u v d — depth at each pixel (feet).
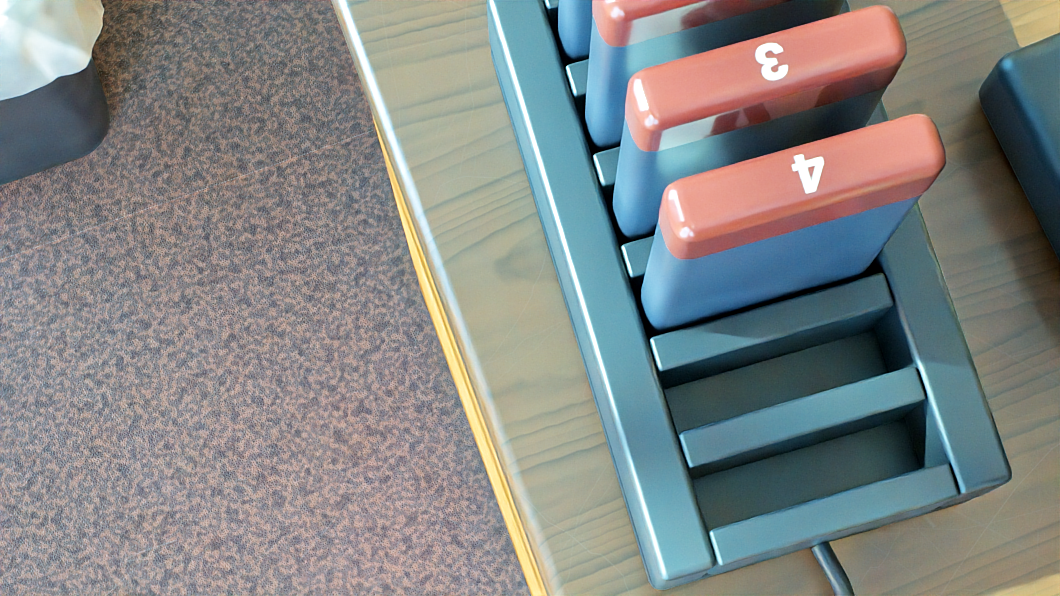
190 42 4.626
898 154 1.066
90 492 4.367
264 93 4.594
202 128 4.573
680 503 1.274
